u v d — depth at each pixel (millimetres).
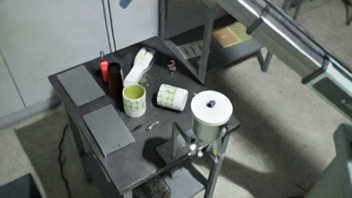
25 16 1893
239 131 2404
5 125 2310
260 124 2454
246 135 2385
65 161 2176
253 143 2345
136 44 1610
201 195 2079
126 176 1170
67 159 2186
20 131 2301
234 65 2835
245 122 2458
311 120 2504
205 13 2735
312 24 3253
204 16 2752
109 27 2271
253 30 1071
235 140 2353
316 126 2471
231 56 2477
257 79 2745
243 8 1044
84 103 1341
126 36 2409
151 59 1487
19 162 2154
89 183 2089
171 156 1219
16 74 2101
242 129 2417
